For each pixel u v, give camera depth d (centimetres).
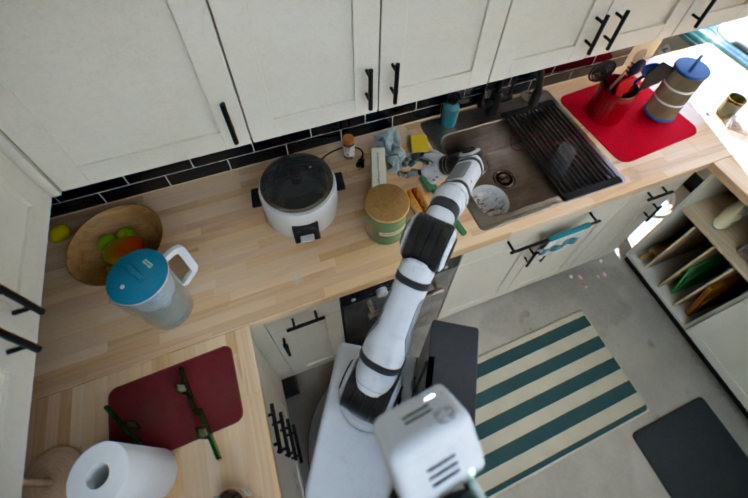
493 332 216.8
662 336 217.3
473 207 153.0
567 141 181.4
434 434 40.2
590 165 164.4
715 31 239.1
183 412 112.6
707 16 138.1
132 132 93.9
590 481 180.5
